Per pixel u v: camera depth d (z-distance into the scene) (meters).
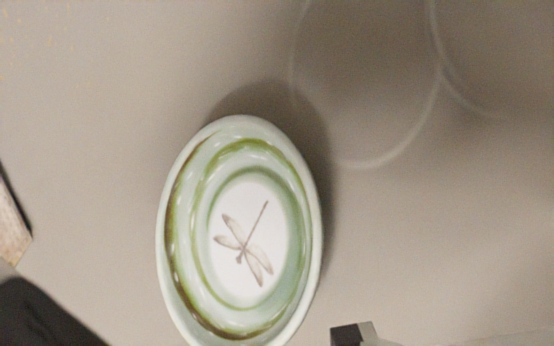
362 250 0.390
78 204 0.477
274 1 0.422
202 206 0.423
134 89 0.462
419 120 0.381
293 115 0.413
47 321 0.109
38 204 0.492
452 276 0.369
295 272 0.395
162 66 0.454
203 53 0.441
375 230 0.388
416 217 0.378
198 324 0.411
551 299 0.348
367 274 0.388
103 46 0.475
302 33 0.413
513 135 0.360
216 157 0.417
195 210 0.424
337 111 0.401
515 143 0.359
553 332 0.223
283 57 0.418
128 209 0.459
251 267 0.409
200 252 0.423
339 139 0.400
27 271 0.492
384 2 0.393
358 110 0.396
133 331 0.452
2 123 0.510
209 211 0.422
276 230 0.403
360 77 0.397
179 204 0.422
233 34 0.433
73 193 0.479
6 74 0.512
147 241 0.451
